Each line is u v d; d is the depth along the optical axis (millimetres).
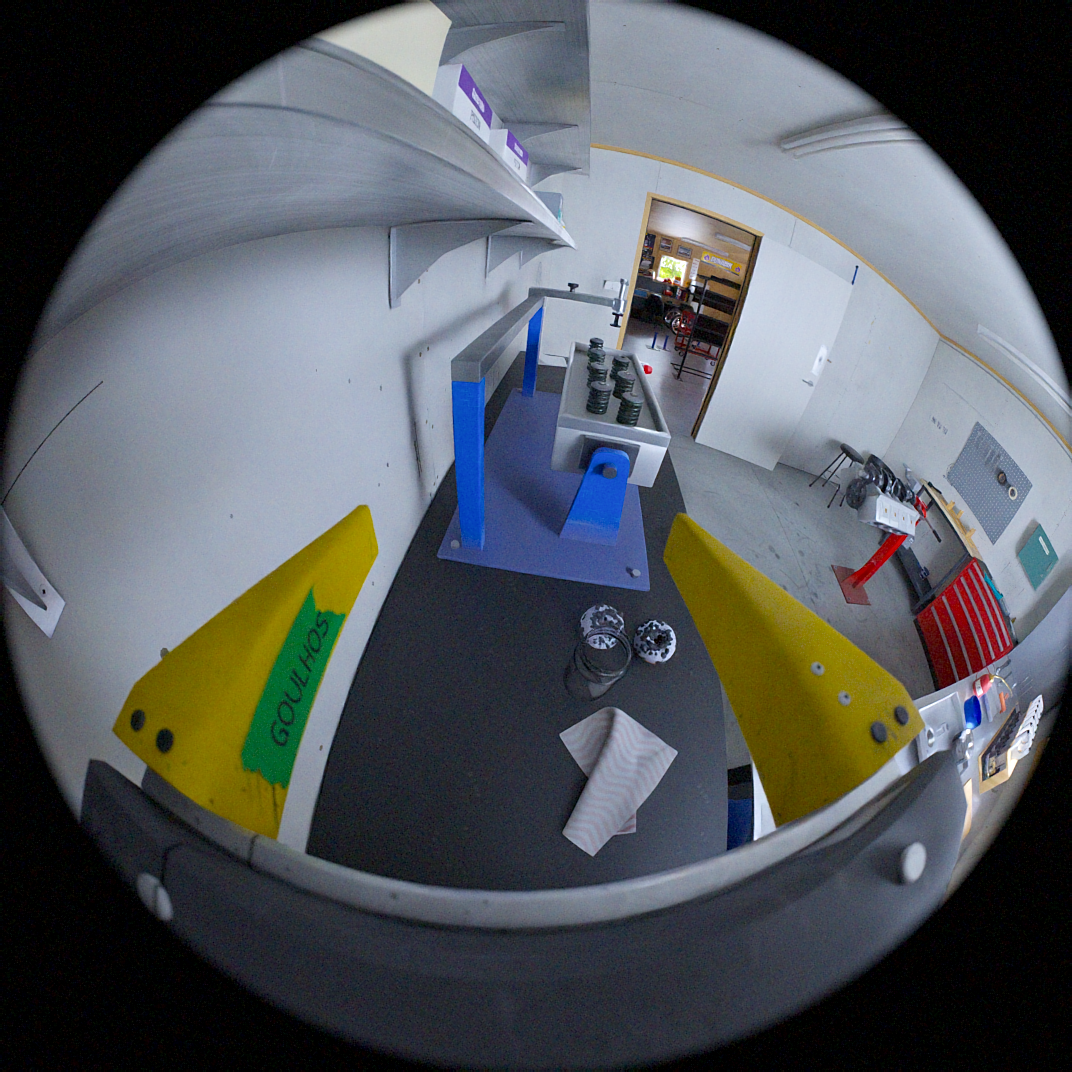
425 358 552
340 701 418
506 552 661
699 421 2963
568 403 634
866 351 1918
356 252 260
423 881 262
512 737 436
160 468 123
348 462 392
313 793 309
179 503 147
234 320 151
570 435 574
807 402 2318
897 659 1473
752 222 1504
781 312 1903
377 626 528
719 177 1281
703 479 2600
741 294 2032
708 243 5108
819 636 51
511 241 663
